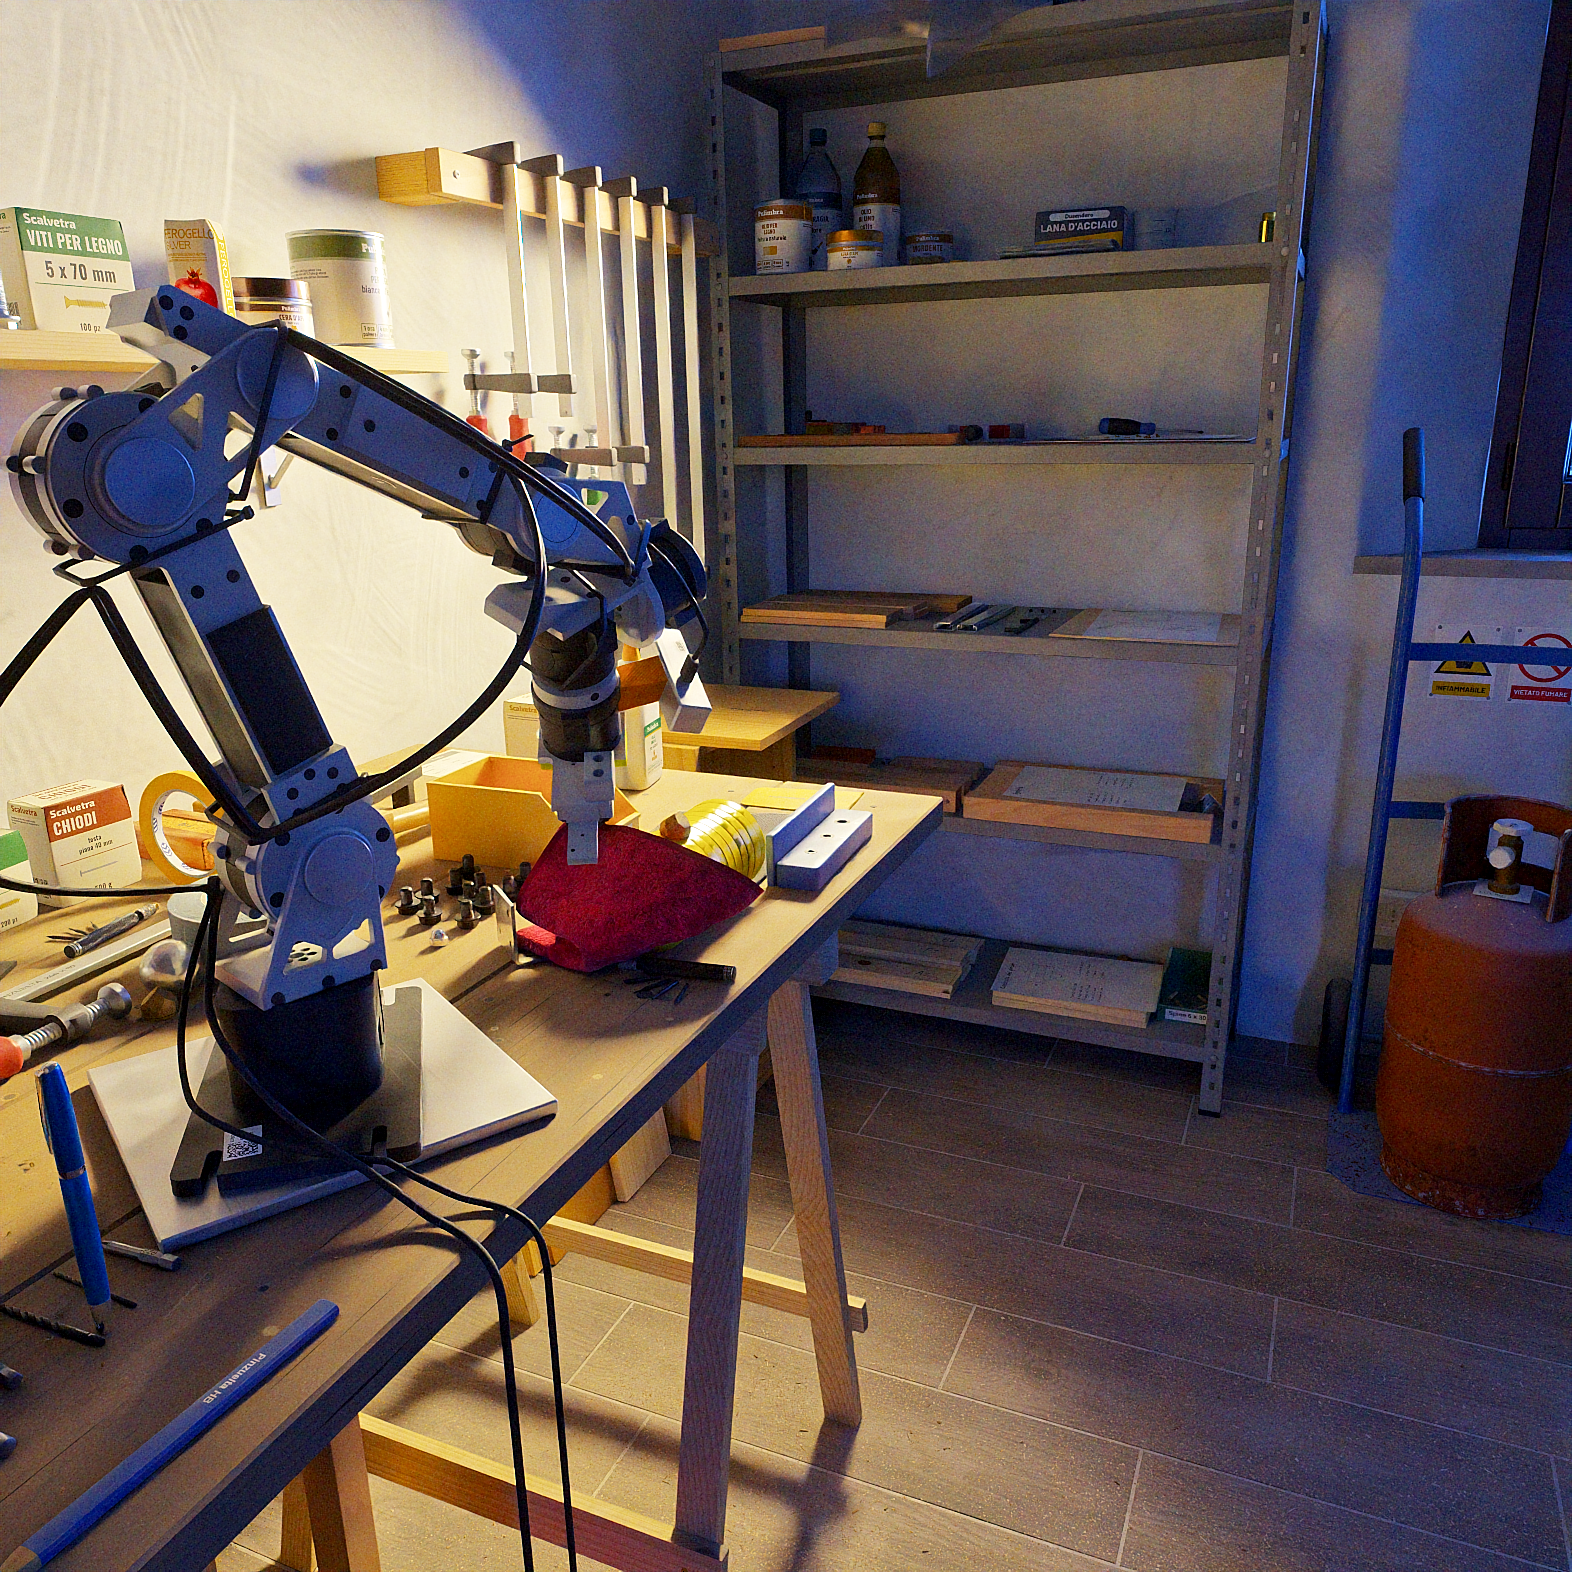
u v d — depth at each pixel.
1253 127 2.080
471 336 1.703
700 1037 0.860
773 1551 1.393
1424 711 2.219
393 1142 0.695
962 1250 1.883
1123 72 2.127
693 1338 1.172
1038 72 2.178
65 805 1.084
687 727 0.884
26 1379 0.555
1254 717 2.008
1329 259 2.089
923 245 2.236
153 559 0.621
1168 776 2.339
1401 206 2.036
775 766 2.348
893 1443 1.535
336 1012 0.725
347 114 1.460
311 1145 0.694
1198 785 2.297
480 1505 1.259
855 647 2.612
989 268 1.984
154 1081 0.785
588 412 1.968
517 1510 1.241
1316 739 2.304
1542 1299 1.757
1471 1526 1.406
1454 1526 1.407
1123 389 2.270
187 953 0.908
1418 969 1.883
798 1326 1.734
